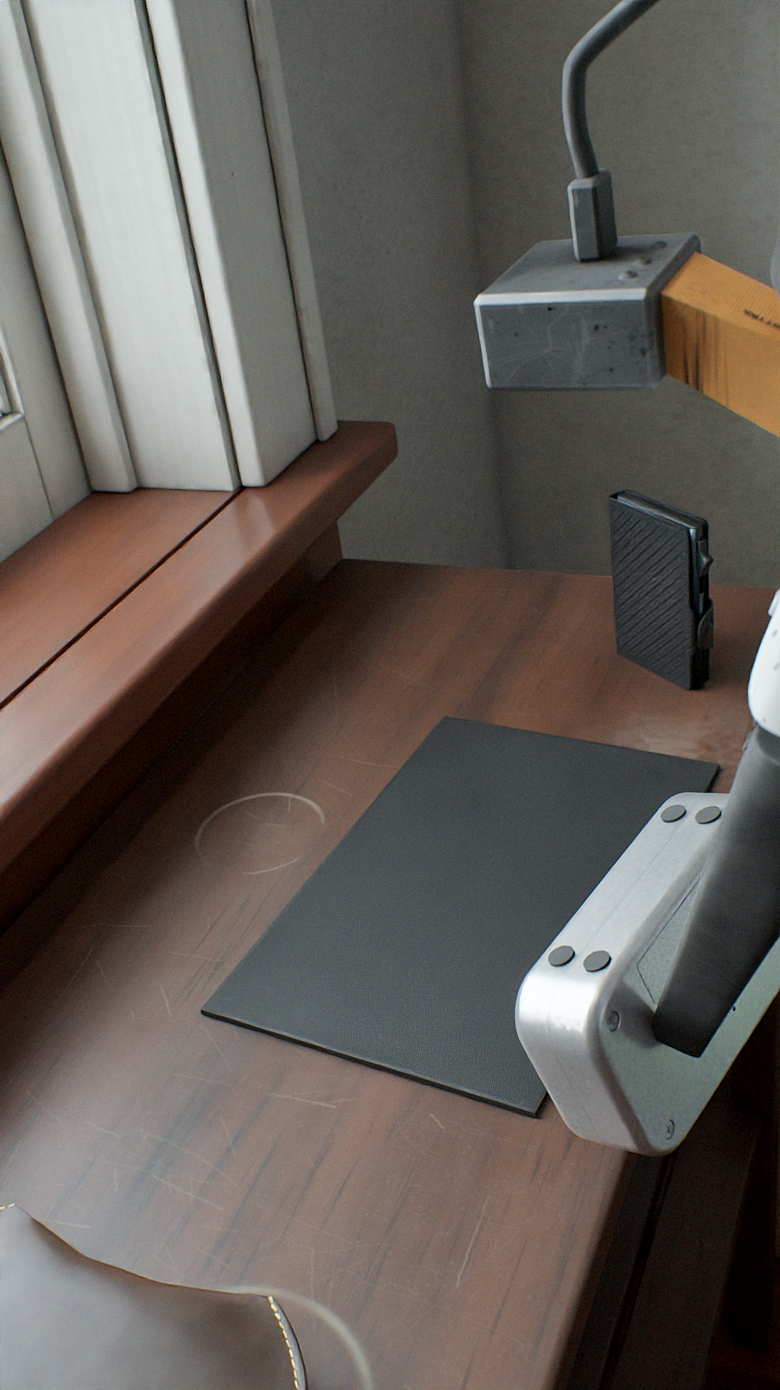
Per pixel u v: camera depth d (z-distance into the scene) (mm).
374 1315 461
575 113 305
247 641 875
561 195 1180
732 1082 1027
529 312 309
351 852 670
